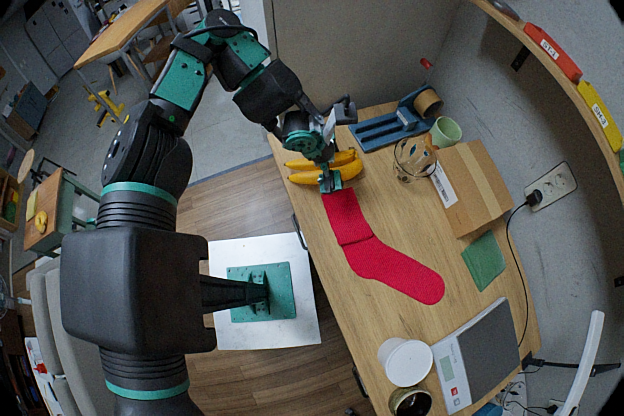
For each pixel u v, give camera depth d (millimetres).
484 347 391
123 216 172
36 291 460
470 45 460
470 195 485
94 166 1593
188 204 1466
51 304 495
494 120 503
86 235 137
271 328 787
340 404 1015
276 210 1459
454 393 361
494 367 364
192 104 250
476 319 432
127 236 139
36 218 575
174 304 176
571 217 318
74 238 135
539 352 405
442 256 521
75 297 115
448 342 417
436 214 562
